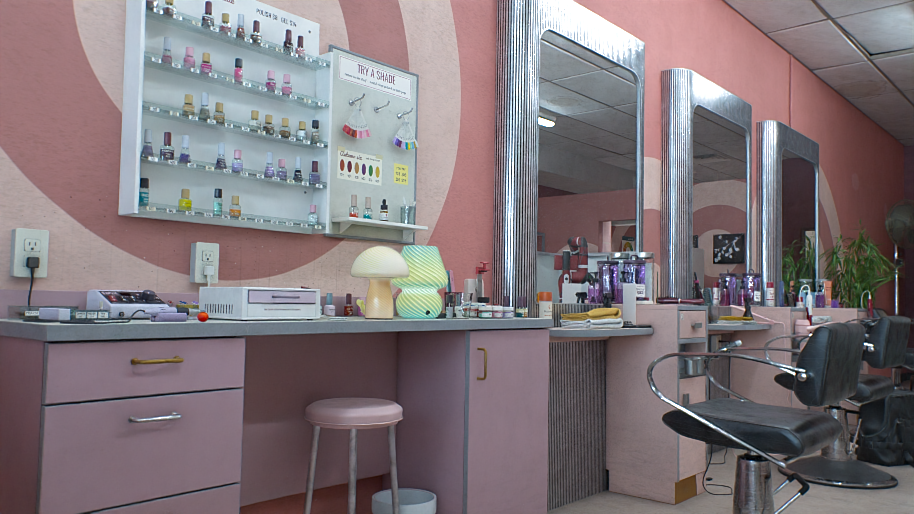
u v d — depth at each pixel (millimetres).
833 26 5743
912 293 9766
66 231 1926
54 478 1504
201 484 1744
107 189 2007
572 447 3449
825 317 5743
